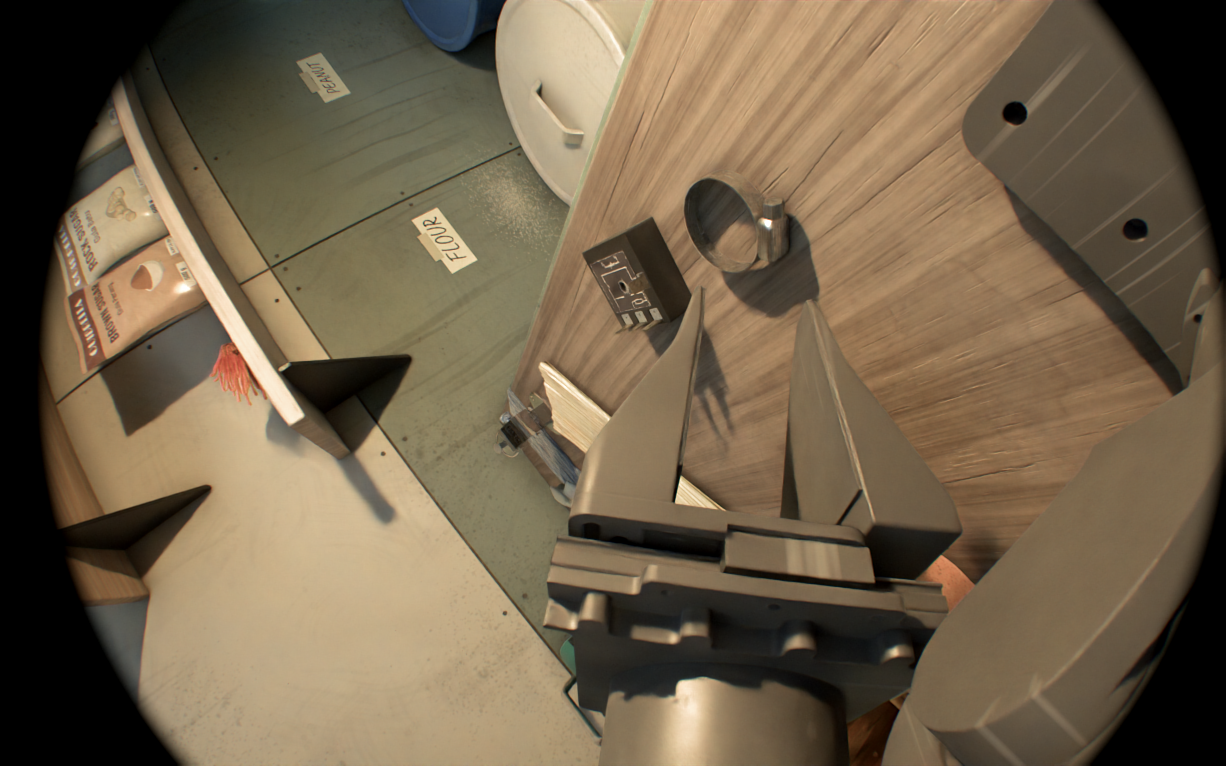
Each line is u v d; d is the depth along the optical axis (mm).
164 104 839
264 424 765
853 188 169
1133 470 63
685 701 99
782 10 150
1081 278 130
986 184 136
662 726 98
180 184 816
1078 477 77
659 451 112
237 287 745
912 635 98
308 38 974
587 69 731
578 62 735
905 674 99
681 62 190
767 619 98
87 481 645
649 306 270
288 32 963
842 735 102
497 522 836
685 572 93
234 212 845
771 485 320
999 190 134
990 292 153
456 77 1056
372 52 1011
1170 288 104
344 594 736
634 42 232
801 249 200
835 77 151
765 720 95
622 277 274
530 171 1045
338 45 991
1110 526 59
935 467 210
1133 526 54
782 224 192
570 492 688
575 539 104
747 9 158
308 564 732
